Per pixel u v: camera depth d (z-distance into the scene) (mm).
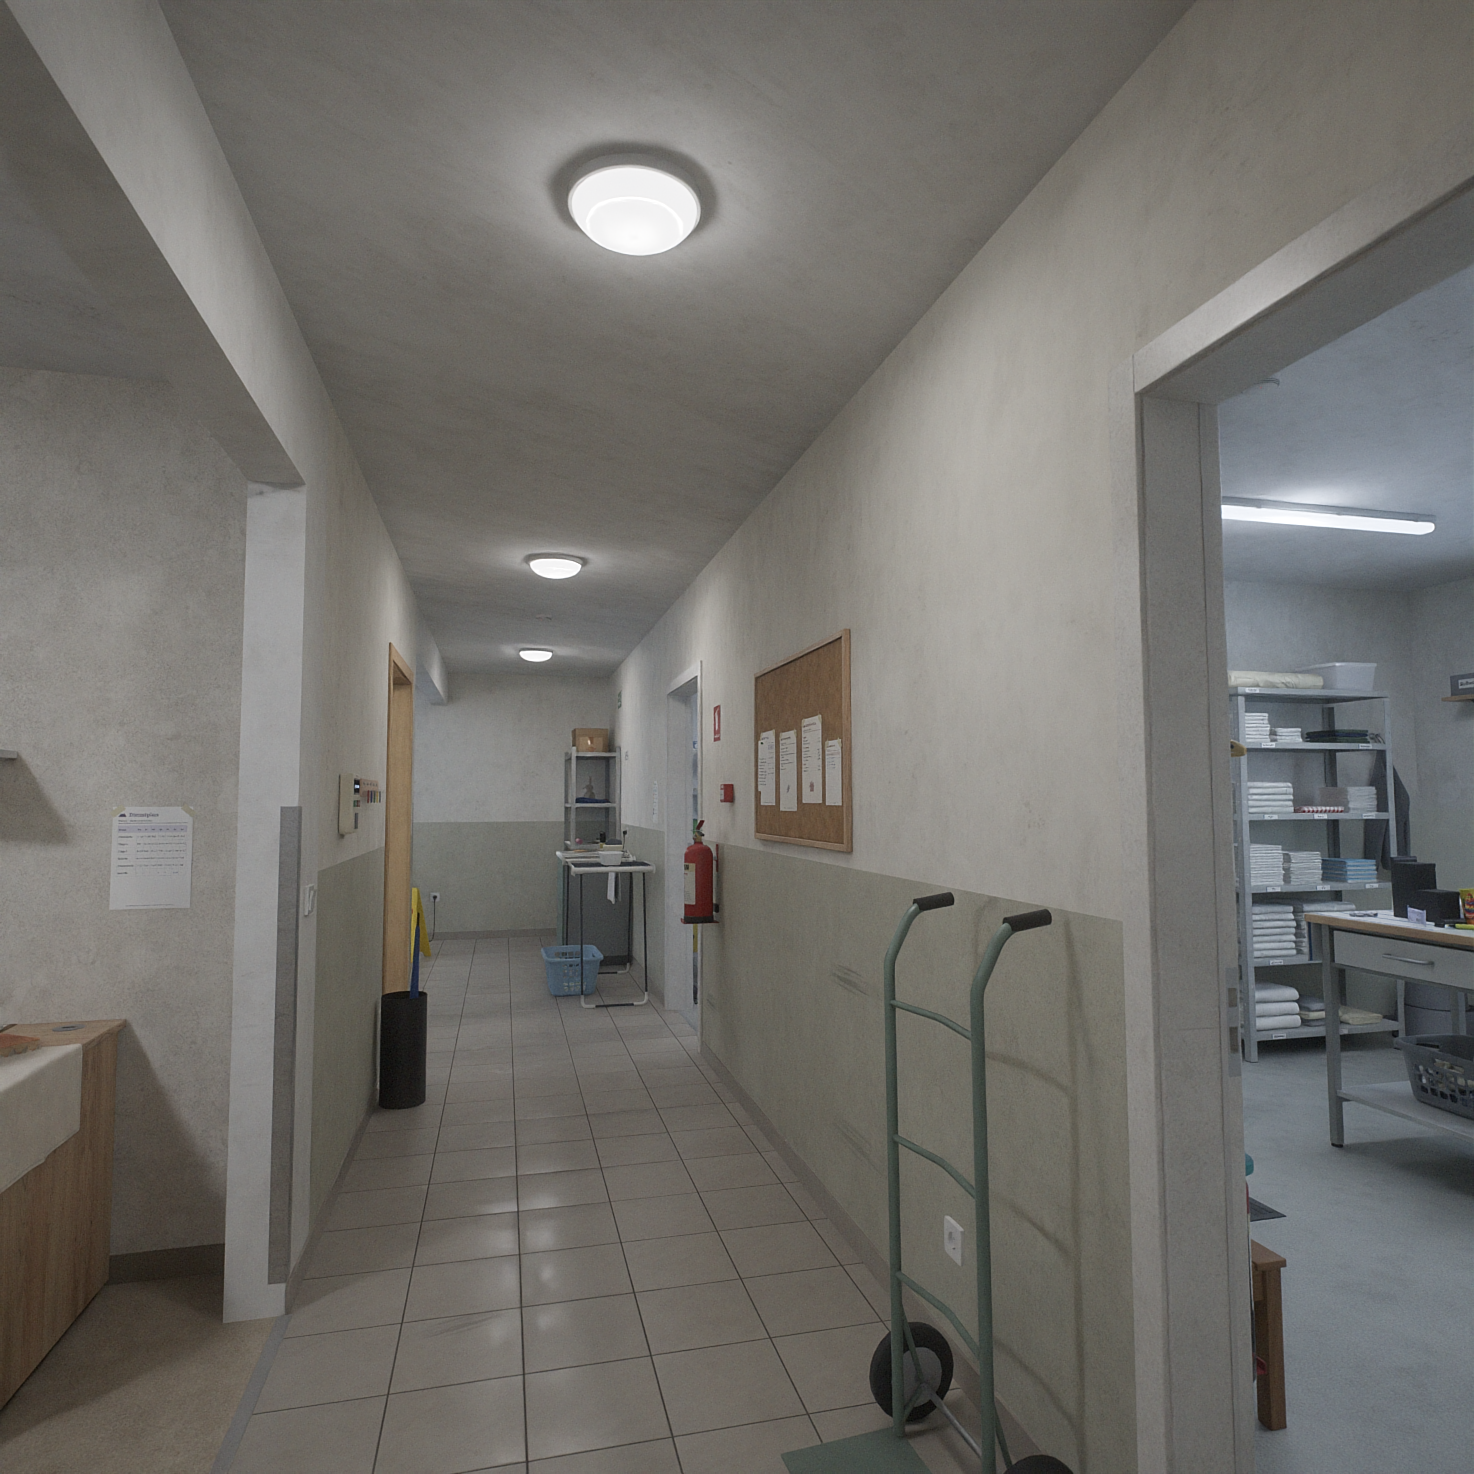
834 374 2803
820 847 3139
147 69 1449
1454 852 5497
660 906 6435
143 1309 2527
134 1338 2390
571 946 7061
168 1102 2723
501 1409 2108
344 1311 2514
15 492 2722
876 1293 2597
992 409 2106
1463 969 3180
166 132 1532
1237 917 5032
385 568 4375
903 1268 2512
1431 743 5641
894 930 2597
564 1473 1907
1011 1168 1989
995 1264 2048
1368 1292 2594
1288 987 5030
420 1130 3890
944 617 2324
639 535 4505
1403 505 4078
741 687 4308
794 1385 2193
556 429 3213
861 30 1548
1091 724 1737
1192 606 1606
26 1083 2132
